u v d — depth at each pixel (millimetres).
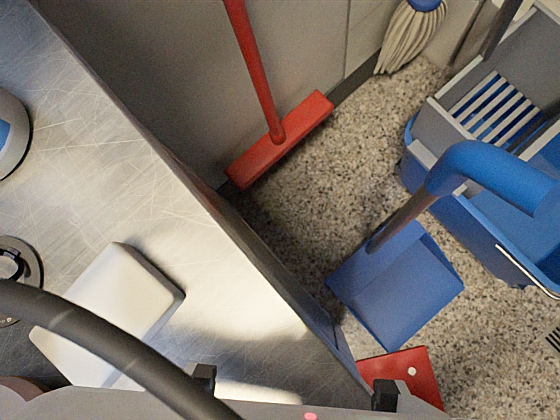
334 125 1201
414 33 917
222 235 259
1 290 87
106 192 271
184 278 257
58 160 278
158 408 161
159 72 584
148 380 82
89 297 236
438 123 715
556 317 1064
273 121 812
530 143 720
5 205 277
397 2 943
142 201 268
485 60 699
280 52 769
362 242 1142
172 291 238
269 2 635
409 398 199
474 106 878
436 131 741
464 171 305
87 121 280
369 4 855
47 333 235
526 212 276
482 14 928
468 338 1077
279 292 251
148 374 82
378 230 1143
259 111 896
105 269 237
